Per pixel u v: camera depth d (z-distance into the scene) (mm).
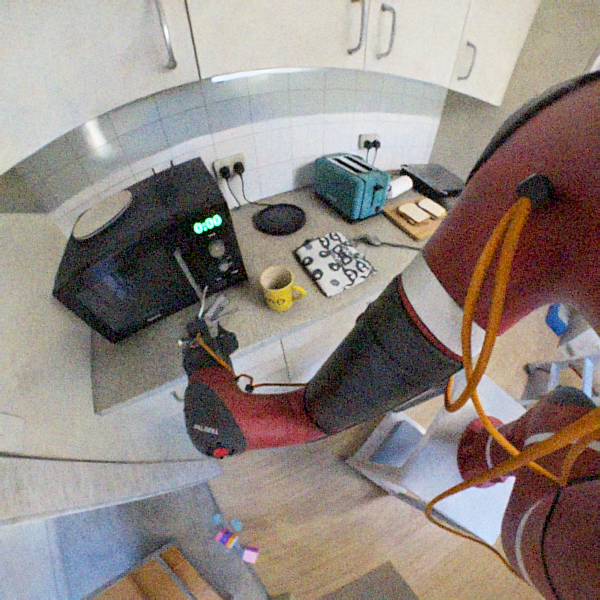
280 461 1157
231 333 446
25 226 360
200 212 441
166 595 496
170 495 991
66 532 690
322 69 389
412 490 411
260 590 687
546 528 63
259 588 694
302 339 752
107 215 449
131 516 867
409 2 239
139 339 591
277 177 893
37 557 459
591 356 783
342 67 364
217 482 1070
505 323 105
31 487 173
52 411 316
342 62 352
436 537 807
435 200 964
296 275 702
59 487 224
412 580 670
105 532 764
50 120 189
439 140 1010
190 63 252
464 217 105
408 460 485
